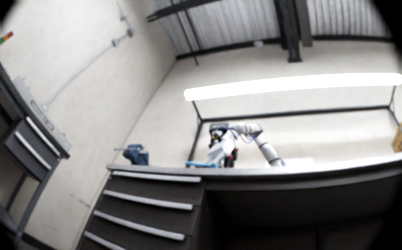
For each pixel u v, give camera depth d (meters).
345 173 0.563
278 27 3.075
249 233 1.127
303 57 2.632
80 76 1.919
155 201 0.757
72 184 1.724
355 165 0.529
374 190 0.593
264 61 2.895
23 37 1.169
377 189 0.582
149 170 0.893
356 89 1.757
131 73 2.770
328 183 0.575
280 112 1.933
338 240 0.825
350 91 1.779
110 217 0.757
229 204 0.943
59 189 1.560
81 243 0.705
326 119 1.670
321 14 2.562
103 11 2.168
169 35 3.774
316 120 1.716
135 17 2.832
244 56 3.239
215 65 3.322
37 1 1.207
